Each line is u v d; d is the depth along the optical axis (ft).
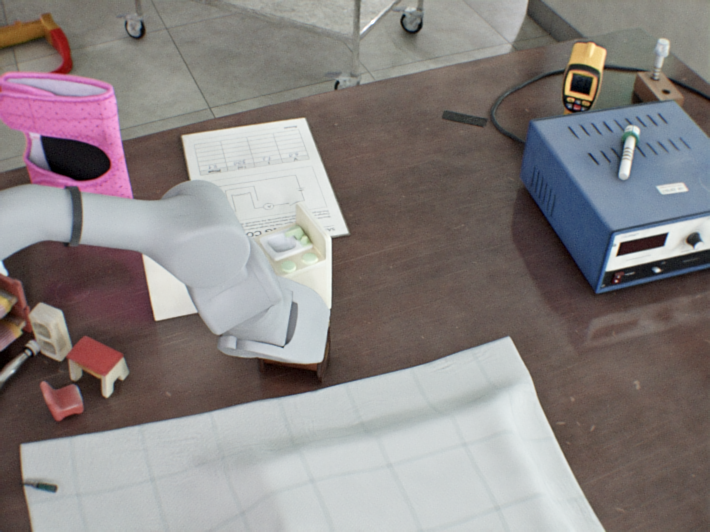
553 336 3.941
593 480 3.410
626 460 3.477
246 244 2.411
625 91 5.370
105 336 3.873
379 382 3.733
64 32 11.396
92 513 3.244
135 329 3.908
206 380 3.720
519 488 3.208
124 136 9.771
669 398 3.702
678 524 3.266
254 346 3.023
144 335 3.885
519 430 3.500
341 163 4.773
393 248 4.317
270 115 5.071
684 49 9.316
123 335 3.880
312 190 4.594
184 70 10.742
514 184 4.688
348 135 4.952
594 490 3.377
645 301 4.106
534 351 3.877
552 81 5.413
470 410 3.467
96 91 4.012
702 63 9.117
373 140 4.925
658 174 4.141
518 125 5.068
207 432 3.528
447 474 3.253
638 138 4.234
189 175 4.661
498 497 3.185
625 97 5.322
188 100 10.284
